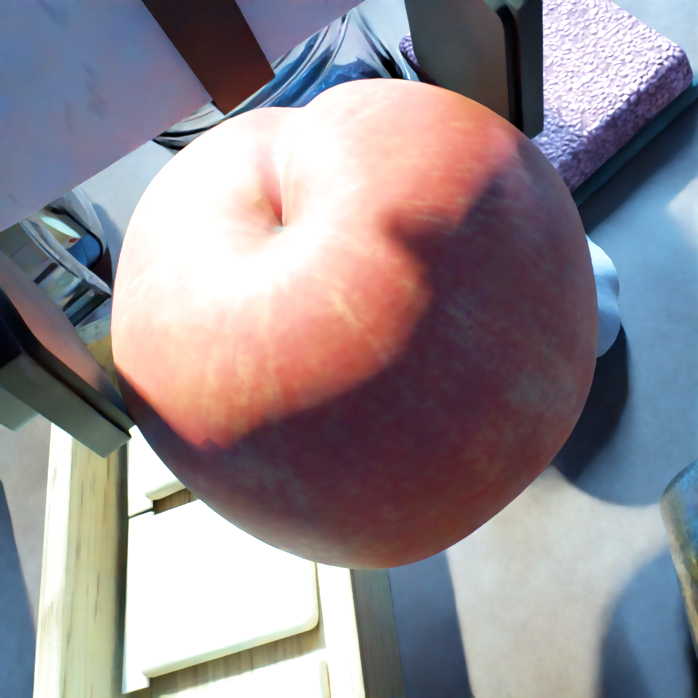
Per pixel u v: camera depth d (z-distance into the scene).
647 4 0.307
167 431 0.142
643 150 0.280
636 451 0.236
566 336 0.148
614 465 0.236
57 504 0.261
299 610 0.234
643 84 0.264
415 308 0.133
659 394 0.241
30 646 0.278
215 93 0.107
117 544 0.269
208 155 0.154
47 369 0.131
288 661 0.236
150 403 0.143
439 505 0.141
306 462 0.134
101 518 0.269
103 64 0.093
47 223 0.312
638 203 0.271
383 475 0.135
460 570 0.239
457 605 0.234
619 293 0.259
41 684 0.235
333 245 0.136
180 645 0.242
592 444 0.241
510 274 0.140
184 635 0.243
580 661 0.217
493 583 0.234
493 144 0.149
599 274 0.231
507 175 0.146
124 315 0.149
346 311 0.132
